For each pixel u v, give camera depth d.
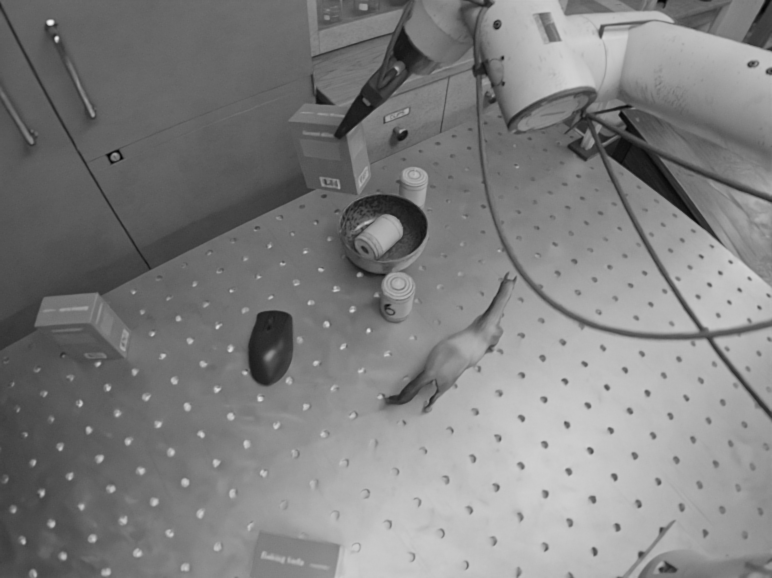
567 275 0.811
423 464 0.619
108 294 0.755
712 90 0.282
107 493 0.574
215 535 0.555
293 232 0.849
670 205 0.928
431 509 0.586
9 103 0.531
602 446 0.637
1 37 0.497
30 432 0.612
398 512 0.583
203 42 0.685
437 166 0.960
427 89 1.031
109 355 0.674
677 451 0.632
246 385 0.675
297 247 0.825
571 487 0.604
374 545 0.558
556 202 0.914
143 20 0.603
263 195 1.015
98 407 0.642
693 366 0.713
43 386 0.654
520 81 0.337
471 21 0.362
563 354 0.721
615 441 0.642
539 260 0.828
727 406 0.673
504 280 0.619
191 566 0.531
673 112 0.323
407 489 0.600
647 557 0.537
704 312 0.775
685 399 0.691
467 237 0.852
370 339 0.726
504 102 0.358
